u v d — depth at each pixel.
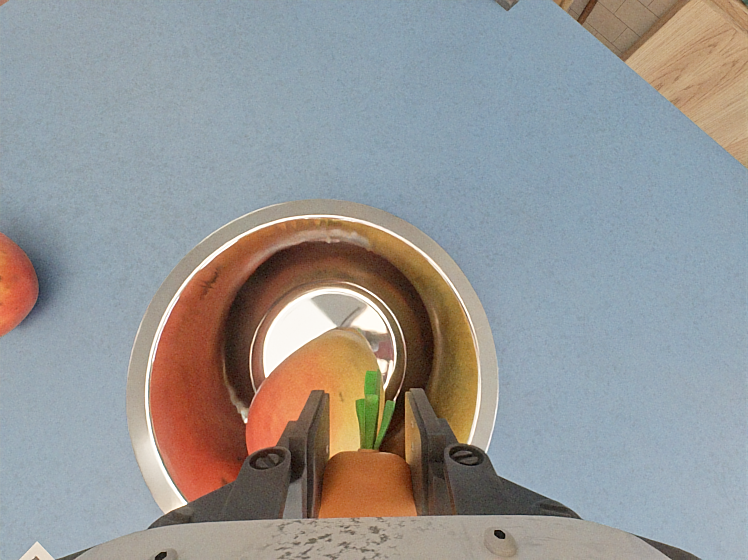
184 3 0.410
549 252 0.391
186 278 0.249
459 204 0.392
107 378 0.338
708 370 0.381
